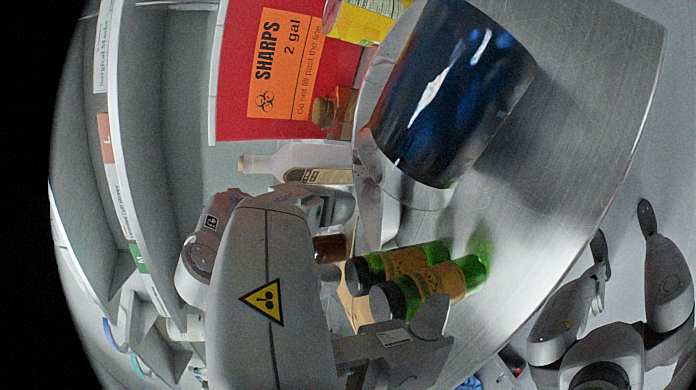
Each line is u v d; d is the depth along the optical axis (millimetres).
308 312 59
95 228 284
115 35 138
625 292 576
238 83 308
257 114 351
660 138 485
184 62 391
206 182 563
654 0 381
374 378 74
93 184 287
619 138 105
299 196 124
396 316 139
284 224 82
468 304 208
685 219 381
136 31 195
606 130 113
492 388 911
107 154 221
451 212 231
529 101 162
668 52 394
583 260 760
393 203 275
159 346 590
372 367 71
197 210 579
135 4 155
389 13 251
